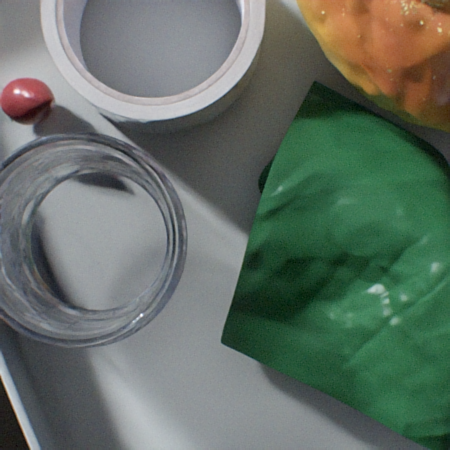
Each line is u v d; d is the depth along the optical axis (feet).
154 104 1.335
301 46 1.491
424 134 1.490
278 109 1.490
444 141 1.490
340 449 1.484
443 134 1.490
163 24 1.492
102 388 1.485
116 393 1.485
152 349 1.486
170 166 1.489
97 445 1.484
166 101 1.334
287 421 1.485
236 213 1.488
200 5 1.492
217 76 1.334
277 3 1.492
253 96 1.490
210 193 1.489
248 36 1.333
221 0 1.492
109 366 1.485
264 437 1.484
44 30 1.333
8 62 1.491
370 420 1.485
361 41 1.245
